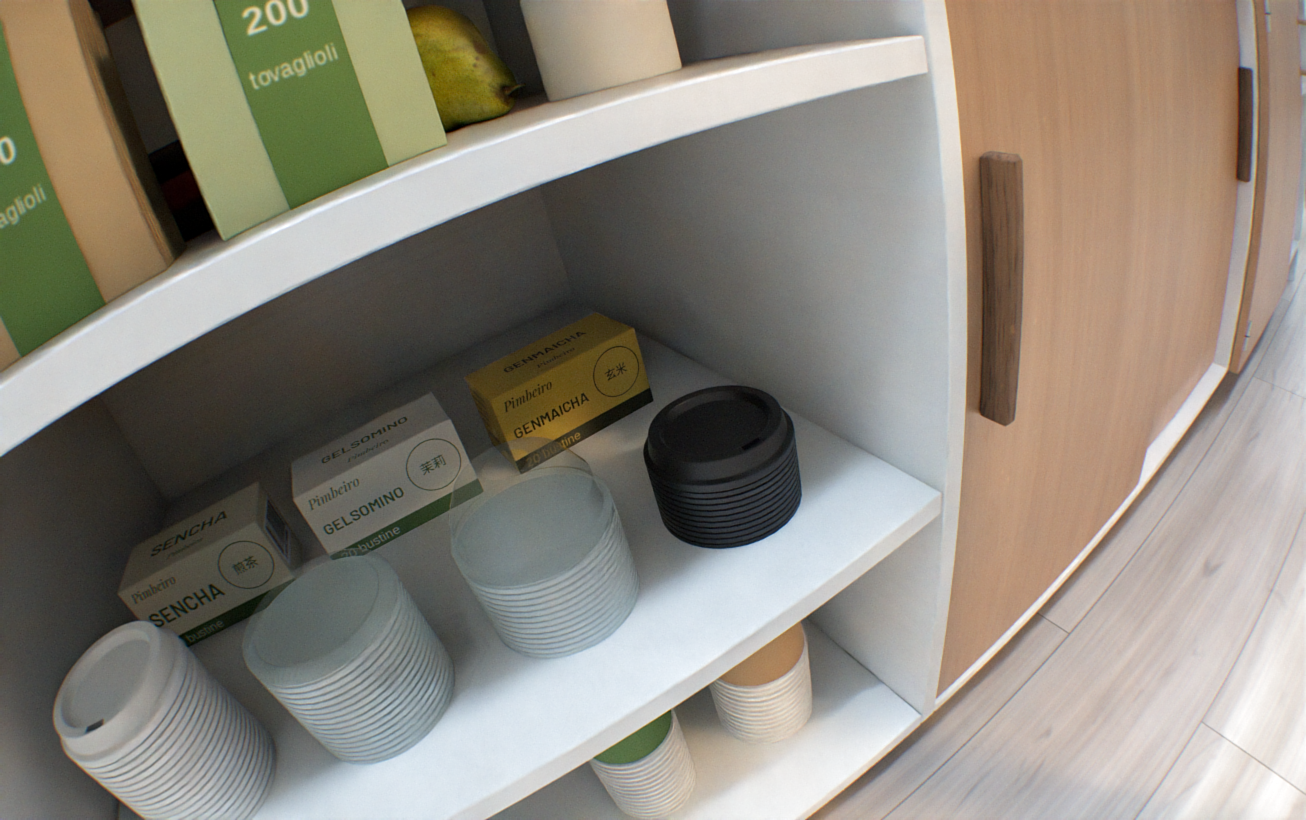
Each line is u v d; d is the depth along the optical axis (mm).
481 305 757
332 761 312
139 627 283
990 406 353
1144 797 449
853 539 364
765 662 472
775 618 334
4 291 152
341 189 196
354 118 199
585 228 675
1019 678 610
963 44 252
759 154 379
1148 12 332
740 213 428
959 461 369
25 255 153
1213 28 455
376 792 291
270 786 301
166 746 246
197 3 152
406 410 495
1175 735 483
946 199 278
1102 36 308
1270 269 730
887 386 380
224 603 421
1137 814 439
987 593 484
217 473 665
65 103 145
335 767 308
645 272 601
